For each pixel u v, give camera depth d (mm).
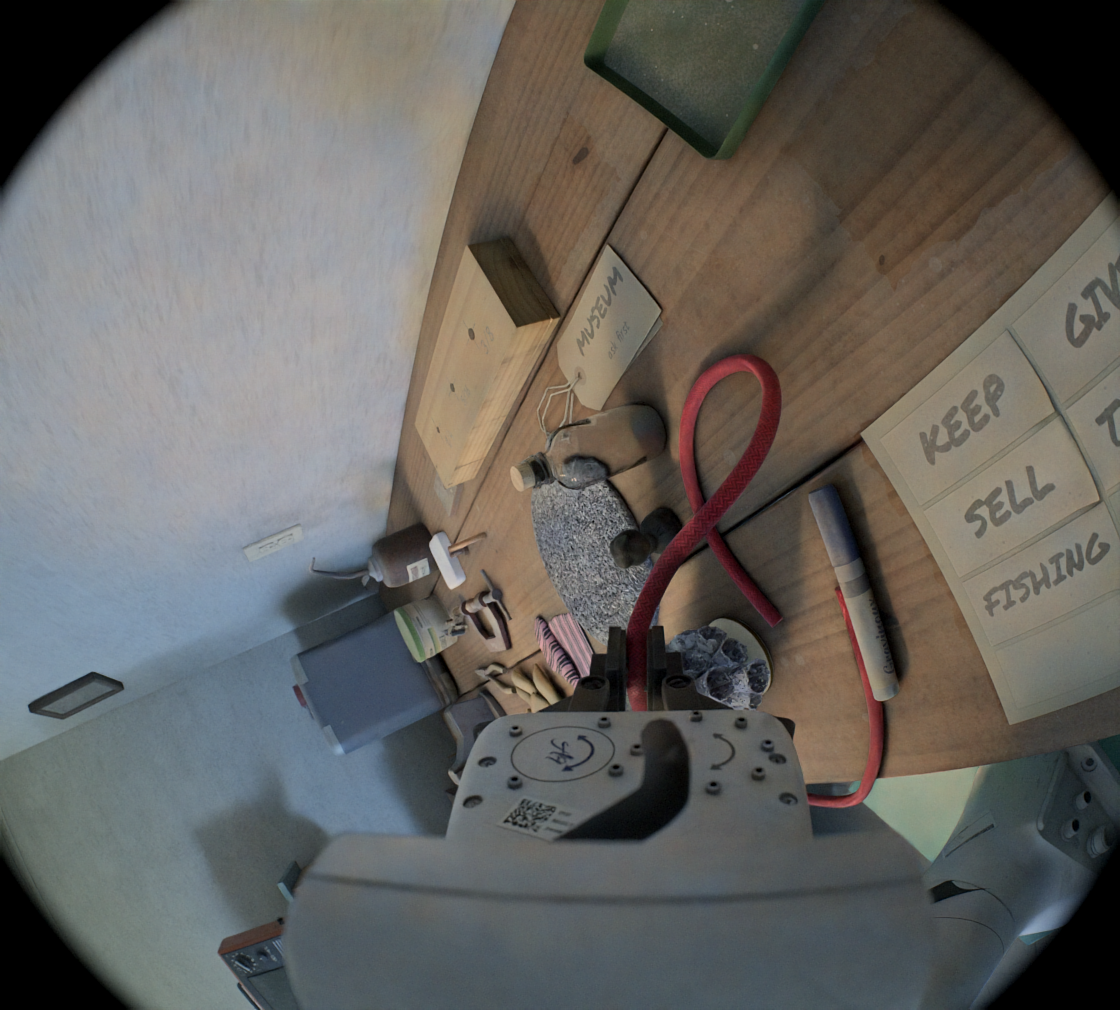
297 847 1384
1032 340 158
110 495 580
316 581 1343
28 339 313
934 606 246
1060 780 266
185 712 1416
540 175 374
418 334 690
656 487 410
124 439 518
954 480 215
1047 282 142
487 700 1012
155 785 1296
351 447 860
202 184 323
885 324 219
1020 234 143
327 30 259
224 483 735
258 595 1207
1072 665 176
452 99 381
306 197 403
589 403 436
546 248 406
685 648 385
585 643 600
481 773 157
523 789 148
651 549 398
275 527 956
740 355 287
